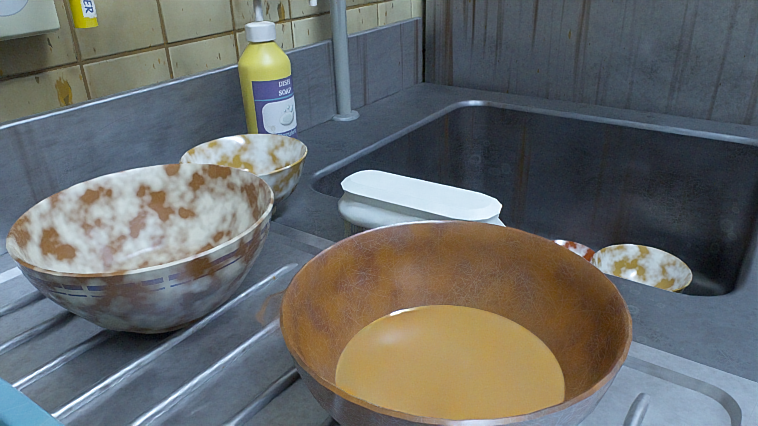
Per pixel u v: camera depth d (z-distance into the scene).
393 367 0.332
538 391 0.312
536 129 0.884
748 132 0.745
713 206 0.778
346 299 0.362
